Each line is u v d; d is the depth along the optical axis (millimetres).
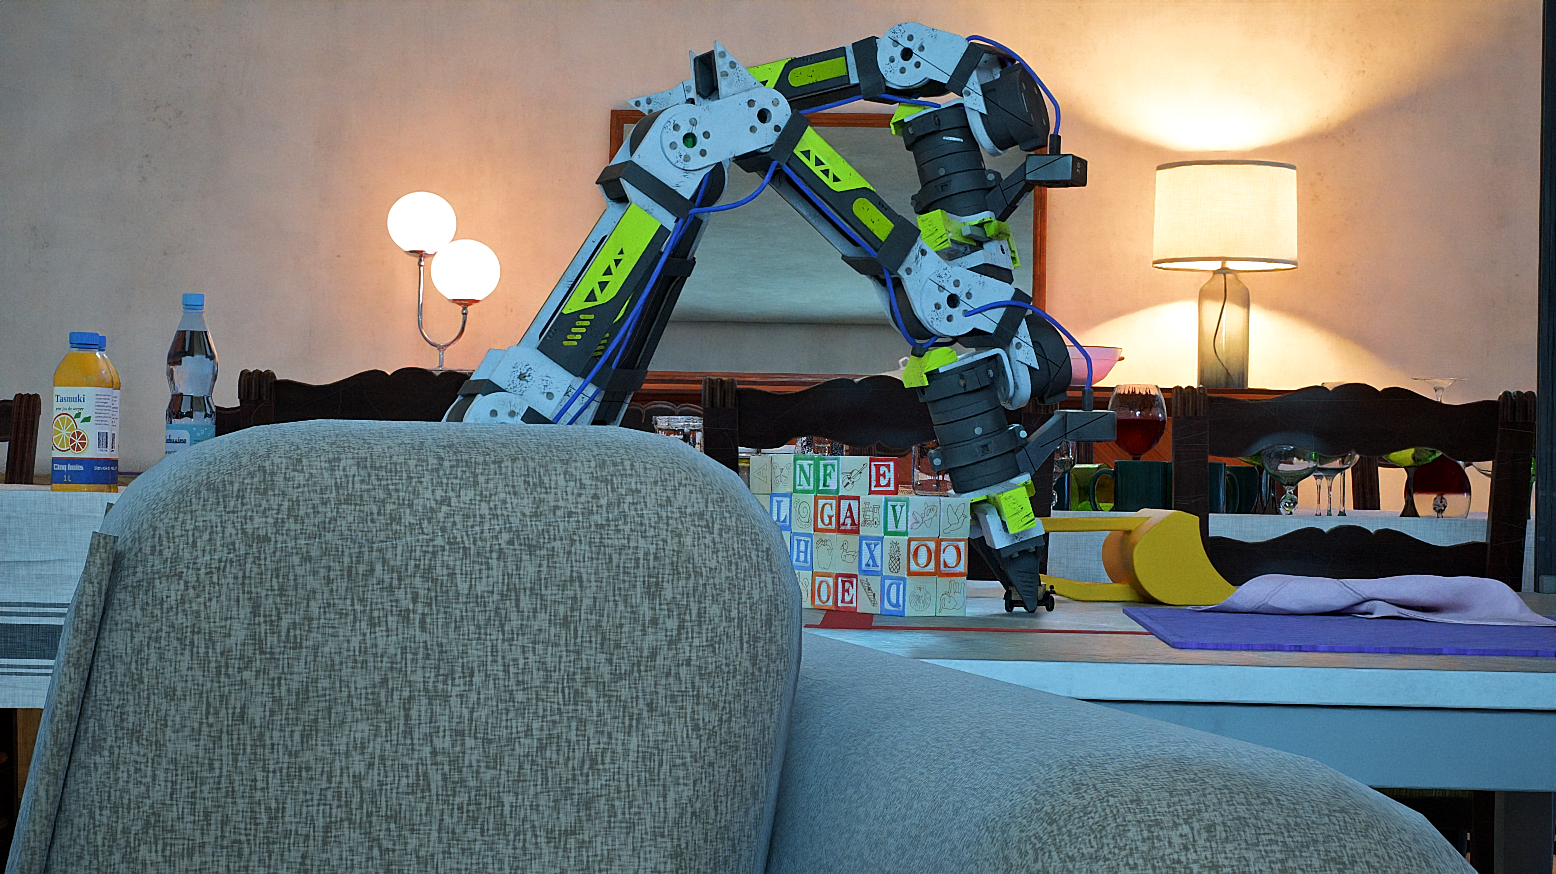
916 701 707
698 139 2068
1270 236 5912
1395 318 6284
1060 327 2174
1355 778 1610
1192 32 6308
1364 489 5013
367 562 644
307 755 640
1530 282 6276
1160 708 1617
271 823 638
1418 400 3475
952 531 2108
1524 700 1596
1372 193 6290
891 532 2100
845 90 2425
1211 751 583
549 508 658
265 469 647
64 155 6381
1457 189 6285
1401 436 3483
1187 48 6308
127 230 6374
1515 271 6278
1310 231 6293
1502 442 3482
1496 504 3494
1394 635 1878
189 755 634
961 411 2158
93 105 6381
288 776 639
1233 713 1614
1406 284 6285
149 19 6380
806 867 675
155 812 632
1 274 6381
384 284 6354
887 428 3513
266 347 6360
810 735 730
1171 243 5961
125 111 6378
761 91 2087
